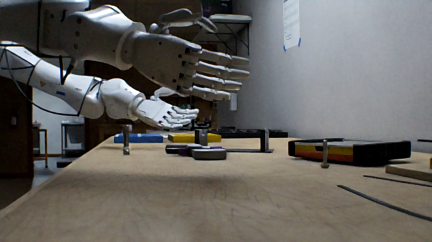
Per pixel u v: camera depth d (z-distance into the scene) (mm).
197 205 424
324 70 1663
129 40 680
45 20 720
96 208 403
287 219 359
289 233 313
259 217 369
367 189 500
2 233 296
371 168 714
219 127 3819
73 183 562
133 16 5845
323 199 446
